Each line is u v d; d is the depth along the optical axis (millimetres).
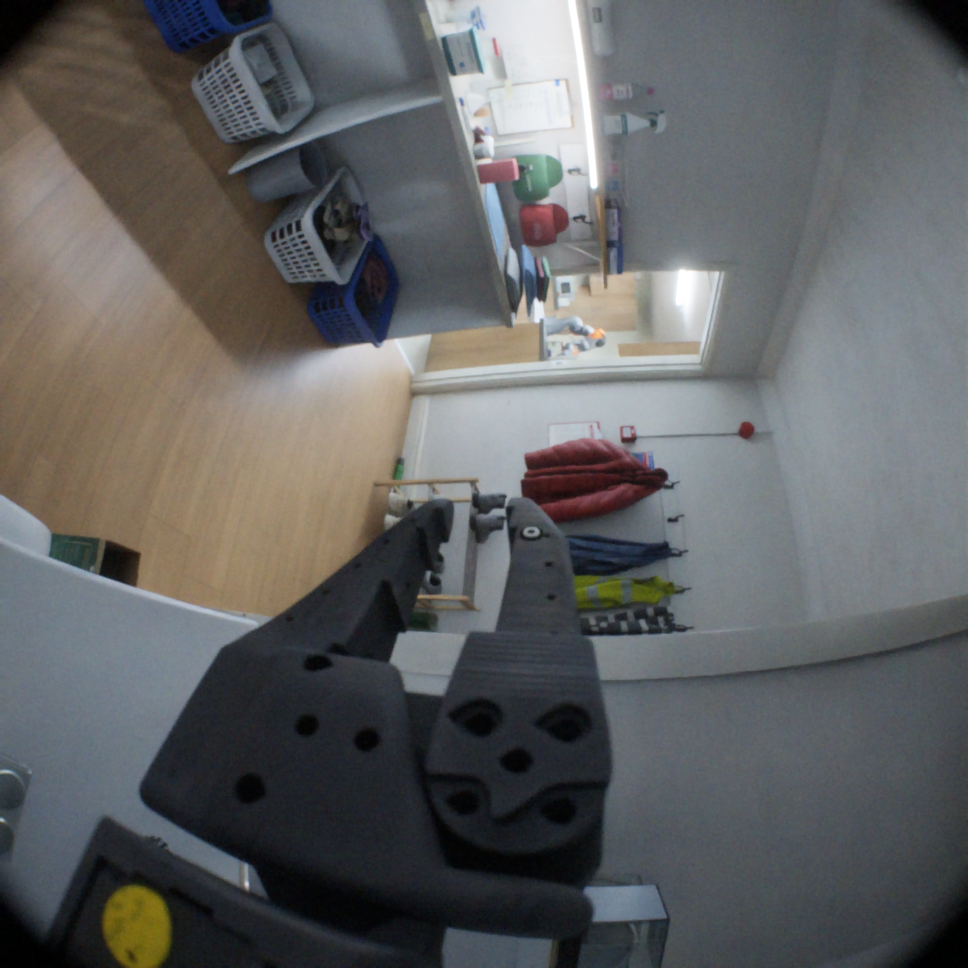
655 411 2694
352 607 83
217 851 261
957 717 621
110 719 208
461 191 1761
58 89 473
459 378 3032
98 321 838
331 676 54
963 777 533
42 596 177
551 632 73
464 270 2179
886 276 1175
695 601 2138
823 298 1718
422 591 2259
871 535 1484
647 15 948
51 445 728
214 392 1313
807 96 1049
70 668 187
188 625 300
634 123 1268
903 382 1200
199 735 52
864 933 430
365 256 1825
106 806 178
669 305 5456
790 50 899
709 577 2175
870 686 756
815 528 2037
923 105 607
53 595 185
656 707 884
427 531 109
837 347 1673
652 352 3055
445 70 953
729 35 934
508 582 87
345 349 2199
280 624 78
